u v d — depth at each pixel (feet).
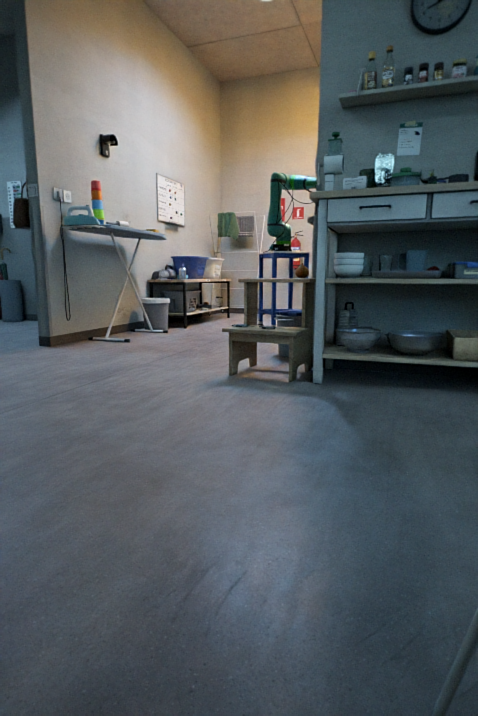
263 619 2.257
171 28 15.274
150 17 14.192
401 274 6.579
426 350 6.677
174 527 3.085
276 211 12.607
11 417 5.494
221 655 2.043
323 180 7.911
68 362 9.009
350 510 3.309
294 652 2.059
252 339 7.516
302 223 19.339
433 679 1.921
